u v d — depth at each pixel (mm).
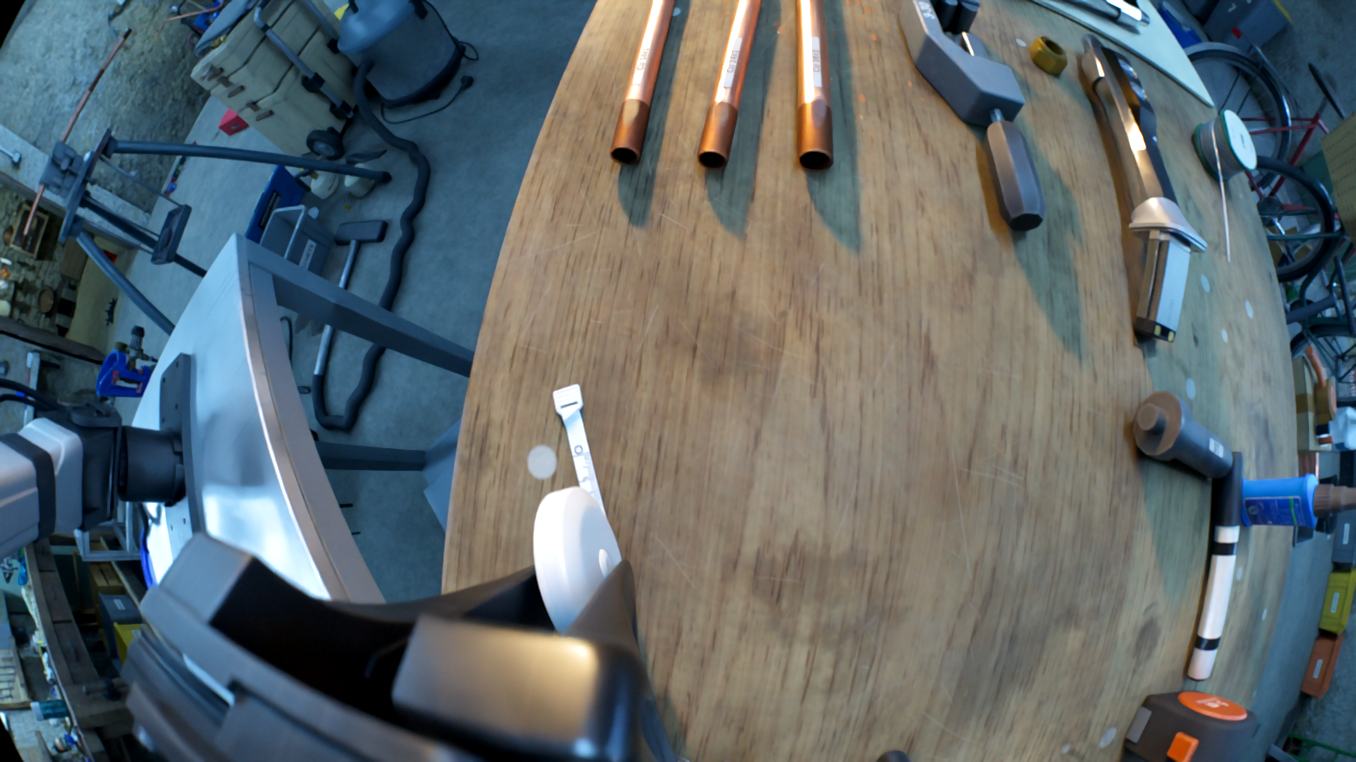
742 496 161
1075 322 160
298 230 995
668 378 171
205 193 1415
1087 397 154
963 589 146
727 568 156
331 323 396
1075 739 122
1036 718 129
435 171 1169
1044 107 182
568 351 176
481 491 169
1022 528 148
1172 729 87
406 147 1166
